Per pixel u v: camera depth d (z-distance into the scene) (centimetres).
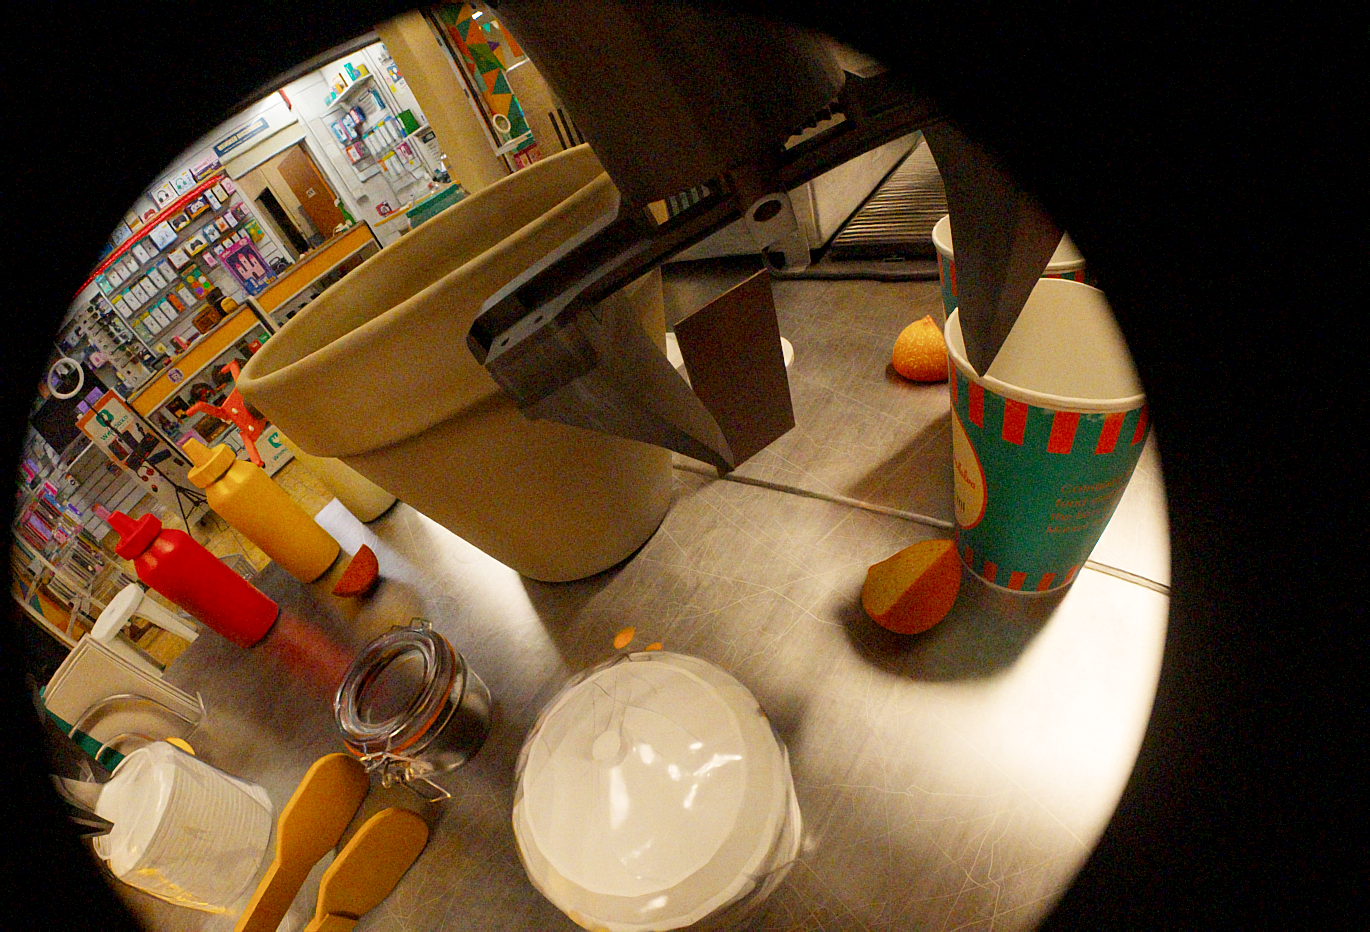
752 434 35.2
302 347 30.8
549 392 13.4
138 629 276.2
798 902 18.9
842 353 39.9
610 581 34.3
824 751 22.2
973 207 10.5
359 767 30.4
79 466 414.3
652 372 15.5
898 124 9.3
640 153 9.2
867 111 9.5
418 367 18.4
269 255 479.6
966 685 21.3
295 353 30.2
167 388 304.3
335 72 428.1
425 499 26.7
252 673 45.3
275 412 21.5
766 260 53.1
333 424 20.6
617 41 7.3
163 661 261.0
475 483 24.8
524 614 35.6
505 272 17.2
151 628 298.5
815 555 29.0
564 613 34.1
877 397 35.1
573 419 14.2
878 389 35.5
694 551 32.9
